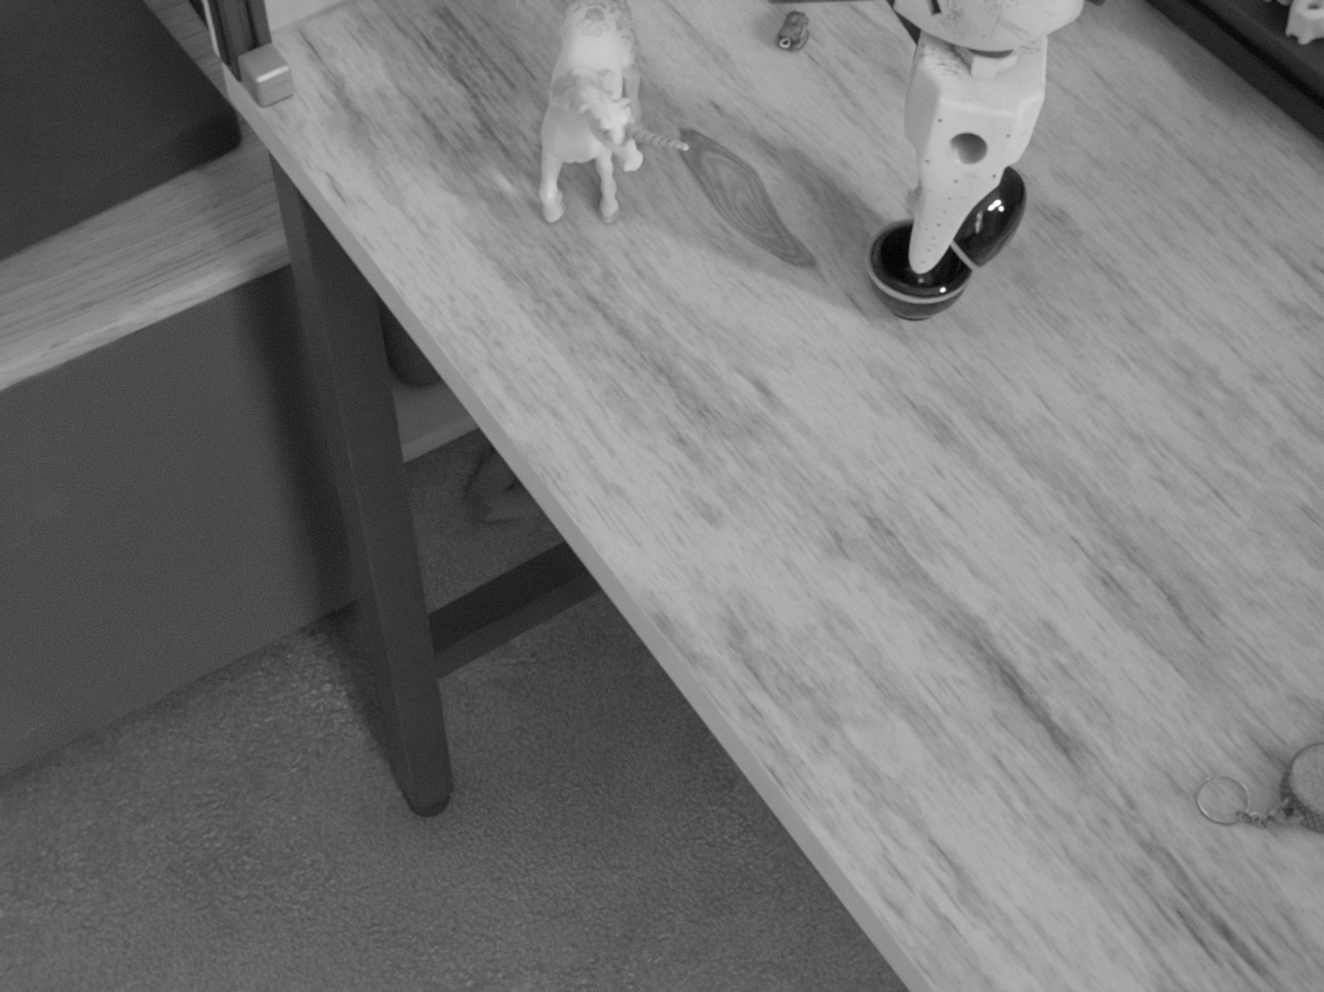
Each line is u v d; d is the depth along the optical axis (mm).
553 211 914
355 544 1298
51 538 1399
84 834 1575
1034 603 824
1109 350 895
